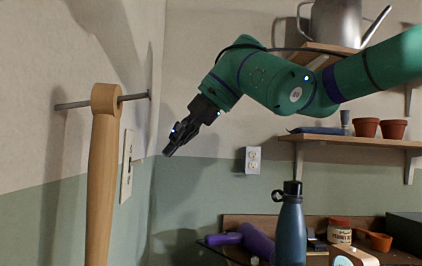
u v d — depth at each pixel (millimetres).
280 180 937
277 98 420
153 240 853
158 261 852
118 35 295
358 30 811
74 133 191
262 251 678
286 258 529
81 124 203
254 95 473
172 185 872
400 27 1058
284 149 946
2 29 110
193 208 880
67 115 177
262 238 714
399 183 1020
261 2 960
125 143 358
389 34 1047
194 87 901
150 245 851
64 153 176
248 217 887
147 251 799
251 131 928
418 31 367
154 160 829
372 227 965
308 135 749
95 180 151
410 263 753
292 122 957
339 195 974
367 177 998
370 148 1006
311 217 926
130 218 454
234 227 877
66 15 166
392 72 398
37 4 134
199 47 912
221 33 928
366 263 524
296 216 537
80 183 209
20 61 123
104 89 155
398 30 1056
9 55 115
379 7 1046
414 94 1022
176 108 887
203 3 922
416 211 1027
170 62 892
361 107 1009
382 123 896
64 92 170
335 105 546
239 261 702
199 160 892
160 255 854
